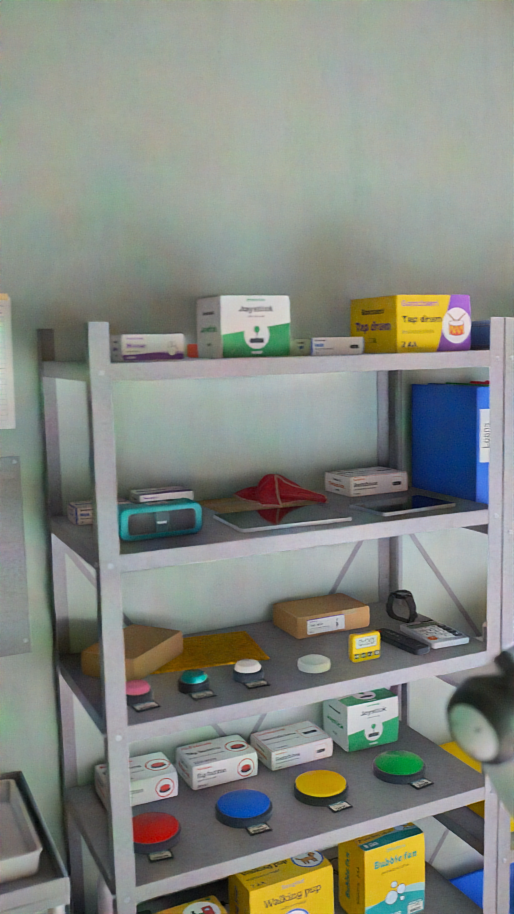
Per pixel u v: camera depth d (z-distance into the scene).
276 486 2.015
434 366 1.815
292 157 2.109
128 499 2.027
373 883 2.017
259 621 2.206
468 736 1.004
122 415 2.000
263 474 2.167
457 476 2.114
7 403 1.889
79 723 2.034
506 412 1.904
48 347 1.910
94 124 1.904
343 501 2.046
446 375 2.367
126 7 1.906
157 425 2.038
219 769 2.032
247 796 1.910
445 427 2.144
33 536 1.944
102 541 1.553
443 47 2.255
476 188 2.344
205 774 2.018
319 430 2.220
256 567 2.186
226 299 1.681
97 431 1.528
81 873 2.071
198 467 2.092
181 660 1.933
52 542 1.959
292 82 2.089
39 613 1.968
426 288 2.310
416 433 2.258
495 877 2.038
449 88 2.275
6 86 1.820
